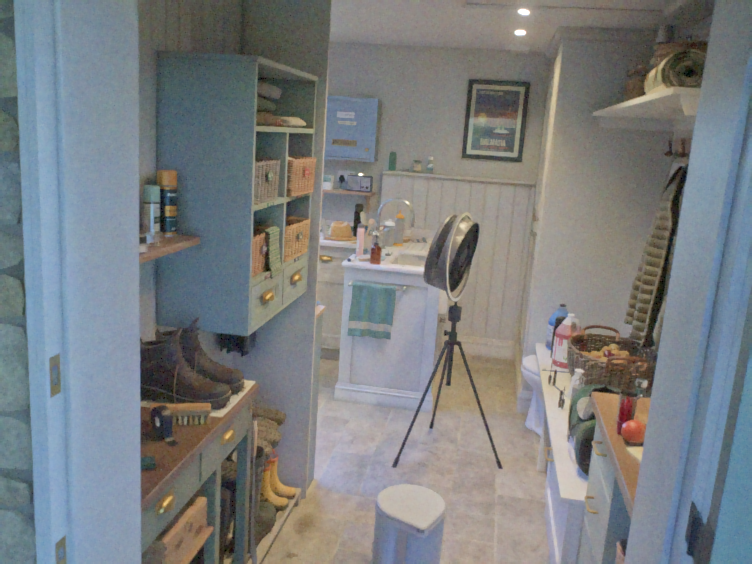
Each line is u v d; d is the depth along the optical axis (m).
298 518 3.134
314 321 3.113
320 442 3.907
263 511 2.877
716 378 0.940
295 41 2.883
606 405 2.289
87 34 1.144
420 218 5.536
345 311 4.414
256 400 3.243
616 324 4.318
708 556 0.871
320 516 3.163
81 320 1.212
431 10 3.789
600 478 2.249
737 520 0.847
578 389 3.282
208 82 2.215
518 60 5.227
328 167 5.648
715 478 0.885
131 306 1.379
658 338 3.293
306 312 3.112
